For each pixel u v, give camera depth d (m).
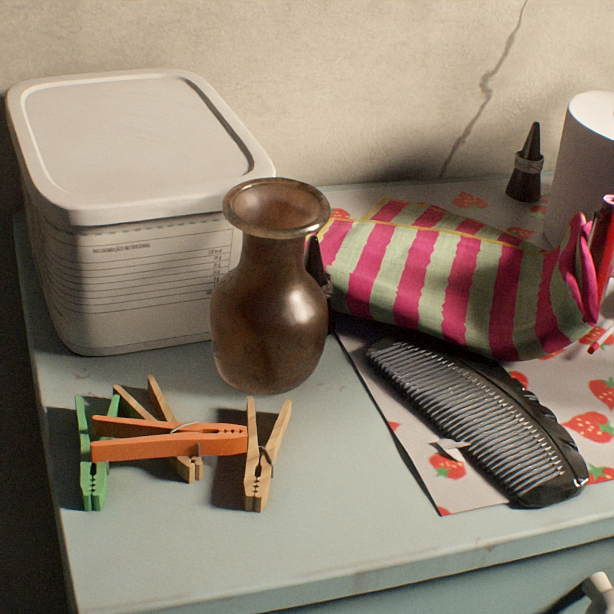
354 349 0.592
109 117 0.601
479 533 0.473
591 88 0.809
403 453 0.519
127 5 0.657
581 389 0.574
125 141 0.573
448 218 0.728
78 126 0.587
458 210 0.755
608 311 0.649
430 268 0.661
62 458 0.494
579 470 0.503
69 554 0.441
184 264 0.547
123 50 0.674
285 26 0.701
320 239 0.690
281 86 0.725
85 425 0.501
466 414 0.538
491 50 0.762
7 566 0.890
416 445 0.521
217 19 0.683
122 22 0.663
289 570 0.445
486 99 0.784
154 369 0.563
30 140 0.561
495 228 0.723
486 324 0.604
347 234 0.694
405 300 0.598
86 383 0.547
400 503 0.487
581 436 0.538
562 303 0.567
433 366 0.573
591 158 0.663
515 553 0.480
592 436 0.538
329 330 0.601
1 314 0.752
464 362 0.577
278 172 0.762
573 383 0.579
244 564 0.445
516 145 0.817
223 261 0.557
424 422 0.539
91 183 0.525
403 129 0.776
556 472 0.501
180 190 0.521
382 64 0.740
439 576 0.470
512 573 0.511
